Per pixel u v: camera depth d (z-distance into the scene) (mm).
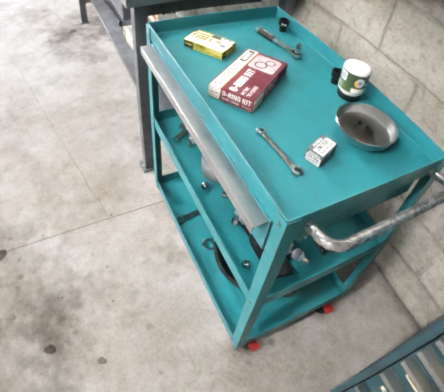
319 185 731
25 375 1181
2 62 2378
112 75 2311
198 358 1282
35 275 1428
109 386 1193
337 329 1378
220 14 1112
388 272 1494
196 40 1007
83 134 1952
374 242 1069
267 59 949
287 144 798
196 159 1228
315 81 965
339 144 813
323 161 757
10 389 1144
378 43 1191
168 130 1307
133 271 1479
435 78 1026
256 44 1066
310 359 1300
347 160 782
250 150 778
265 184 722
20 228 1559
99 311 1362
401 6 1046
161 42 963
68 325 1315
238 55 1017
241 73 896
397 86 1178
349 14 1265
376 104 923
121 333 1317
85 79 2272
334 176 749
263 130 809
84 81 2257
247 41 1074
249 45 1059
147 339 1312
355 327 1385
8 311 1321
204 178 1179
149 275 1474
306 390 1228
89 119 2031
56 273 1443
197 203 1094
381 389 831
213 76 940
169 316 1374
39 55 2442
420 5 982
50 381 1180
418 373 674
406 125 851
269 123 838
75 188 1720
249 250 1027
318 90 939
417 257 1313
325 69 1011
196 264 1344
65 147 1888
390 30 1122
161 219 1647
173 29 1085
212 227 1026
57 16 2842
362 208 824
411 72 1103
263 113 859
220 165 761
